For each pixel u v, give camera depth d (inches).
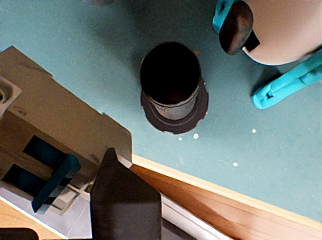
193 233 41.86
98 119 6.95
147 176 46.78
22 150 5.09
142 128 10.86
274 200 11.19
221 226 47.78
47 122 5.24
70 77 10.64
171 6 10.34
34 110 5.20
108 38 10.47
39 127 4.95
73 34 10.46
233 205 47.35
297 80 7.80
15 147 5.04
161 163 11.02
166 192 47.10
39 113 5.25
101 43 10.49
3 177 5.31
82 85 10.67
